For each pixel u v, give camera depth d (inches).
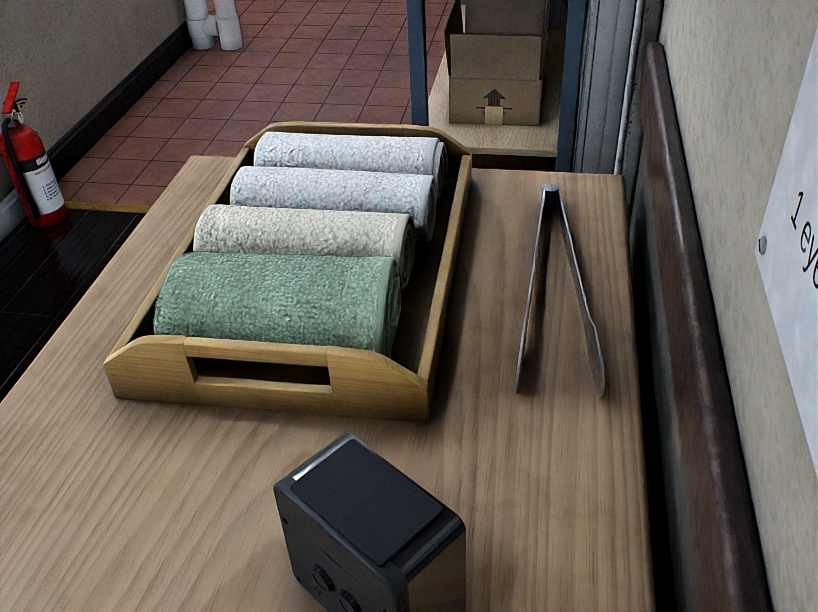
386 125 27.66
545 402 20.13
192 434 19.79
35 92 93.53
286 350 18.90
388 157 25.73
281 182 24.52
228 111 112.03
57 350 22.45
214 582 16.58
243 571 16.75
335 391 19.49
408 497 14.01
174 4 125.78
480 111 85.96
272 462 18.99
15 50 89.53
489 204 27.41
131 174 99.25
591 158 77.12
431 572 13.54
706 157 17.44
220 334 20.40
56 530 17.74
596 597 15.96
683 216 17.89
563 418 19.69
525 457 18.79
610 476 18.26
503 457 18.82
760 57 13.48
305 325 20.06
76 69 101.23
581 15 72.82
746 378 12.88
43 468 19.14
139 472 18.92
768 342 11.82
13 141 84.11
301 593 16.30
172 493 18.40
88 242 87.86
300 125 27.99
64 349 22.47
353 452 14.85
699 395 13.81
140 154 103.23
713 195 16.43
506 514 17.58
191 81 120.63
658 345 22.22
